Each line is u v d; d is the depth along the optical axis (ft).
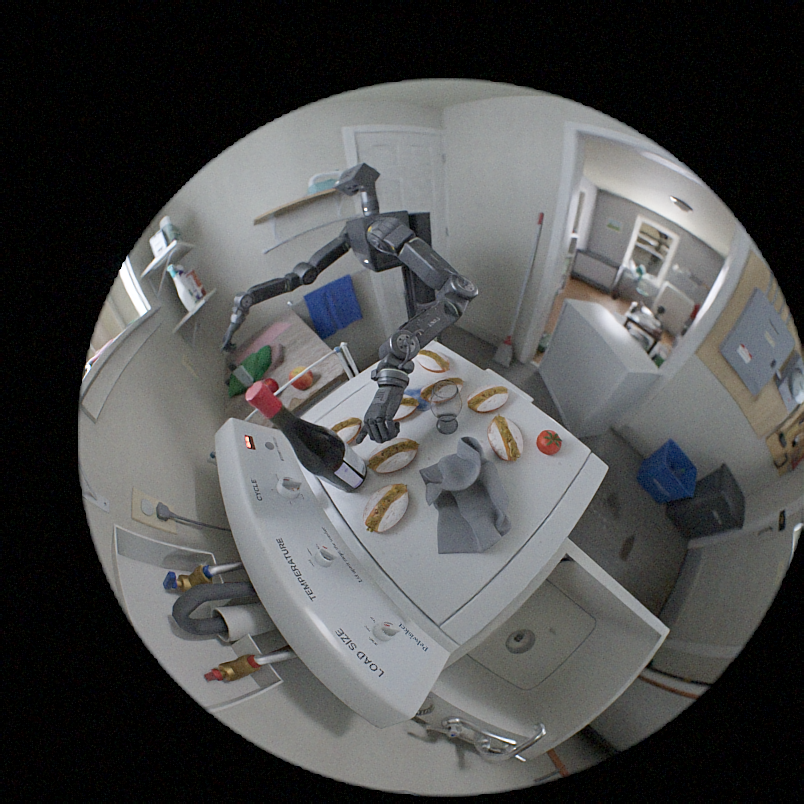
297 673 0.534
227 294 2.045
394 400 1.231
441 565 1.148
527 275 3.809
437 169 2.413
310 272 1.942
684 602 1.830
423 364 1.848
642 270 6.759
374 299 4.728
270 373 2.272
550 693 1.010
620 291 9.553
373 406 1.230
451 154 1.969
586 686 0.810
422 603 1.032
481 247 4.171
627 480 4.223
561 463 1.433
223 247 1.301
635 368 2.694
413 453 1.431
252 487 0.939
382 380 1.244
